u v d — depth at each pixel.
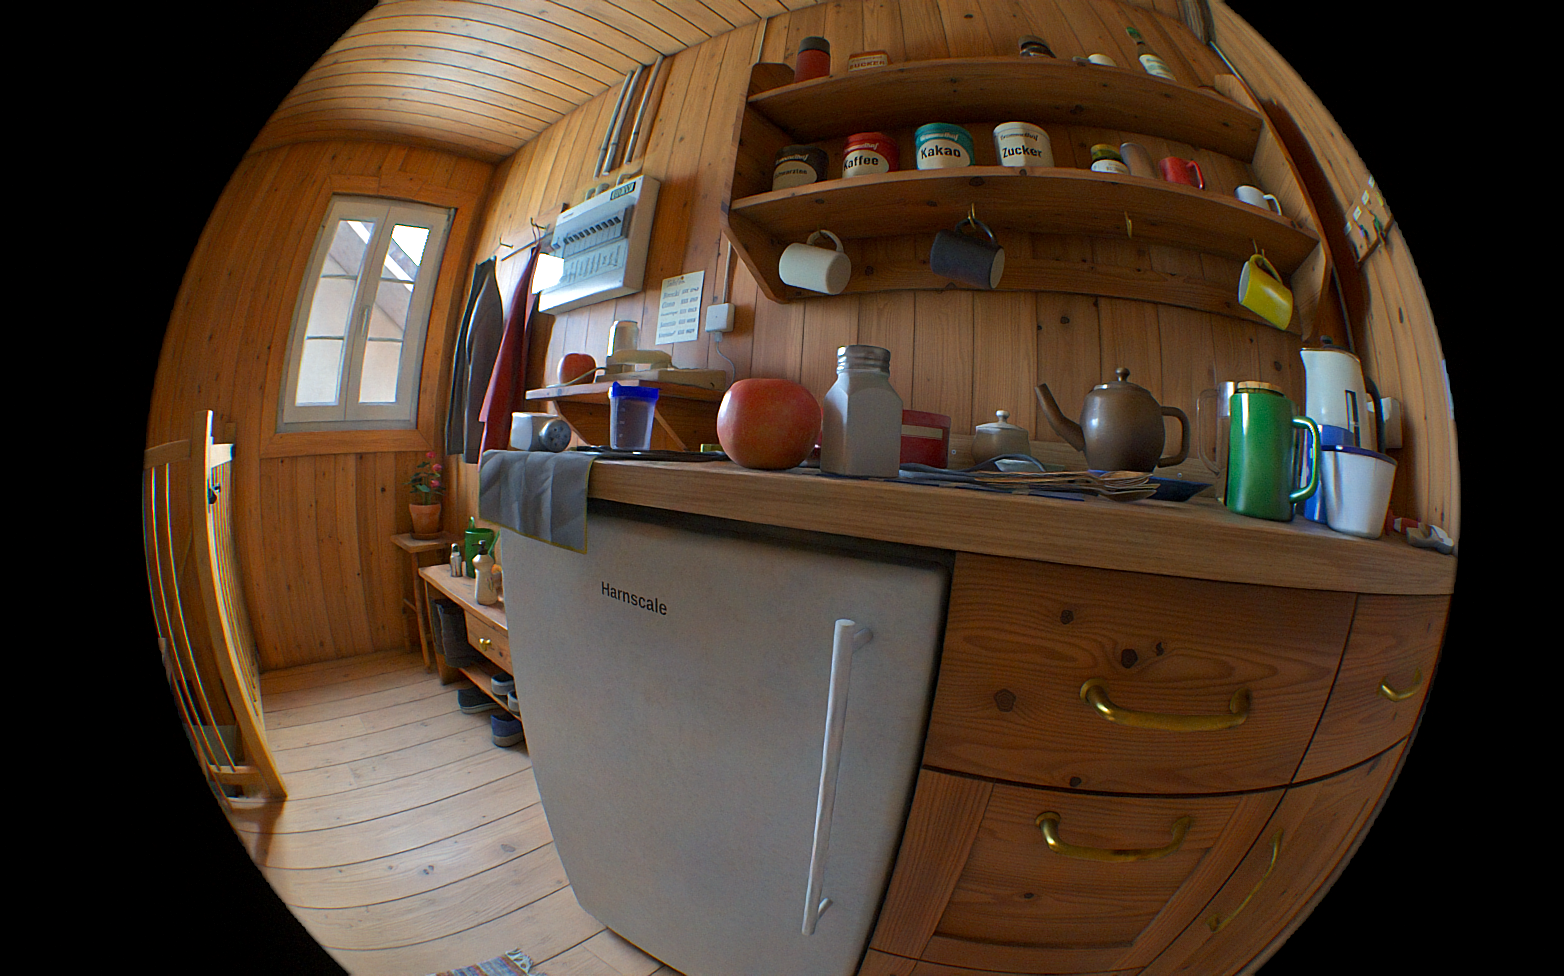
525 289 1.423
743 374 1.070
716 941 0.475
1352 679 0.156
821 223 0.862
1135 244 0.668
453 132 1.285
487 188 1.732
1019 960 0.298
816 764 0.380
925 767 0.354
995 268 0.673
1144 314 0.682
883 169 0.736
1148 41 0.474
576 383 0.960
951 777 0.341
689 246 1.130
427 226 1.524
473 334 1.419
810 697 0.379
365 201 1.153
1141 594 0.274
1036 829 0.306
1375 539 0.163
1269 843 0.173
